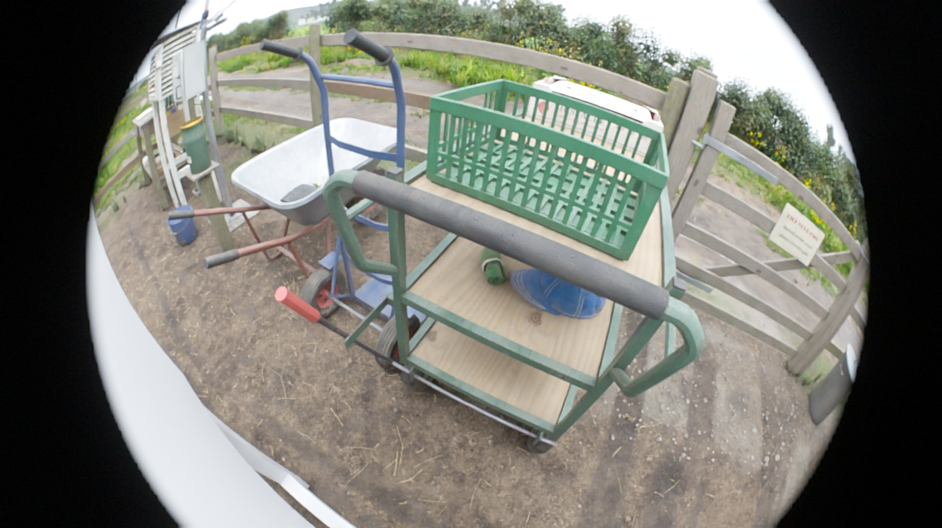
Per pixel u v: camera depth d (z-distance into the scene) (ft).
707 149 3.688
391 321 3.818
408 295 2.504
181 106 4.984
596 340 2.446
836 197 13.479
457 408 3.933
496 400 2.919
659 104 3.961
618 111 3.013
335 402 3.711
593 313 2.597
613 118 2.079
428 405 3.909
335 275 4.277
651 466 3.456
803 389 4.290
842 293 3.107
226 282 4.750
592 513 3.009
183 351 3.571
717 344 5.181
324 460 3.129
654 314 0.938
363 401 3.801
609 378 1.978
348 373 4.052
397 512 2.855
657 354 4.908
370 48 1.760
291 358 4.022
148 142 4.536
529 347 2.332
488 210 1.862
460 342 3.394
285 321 4.452
